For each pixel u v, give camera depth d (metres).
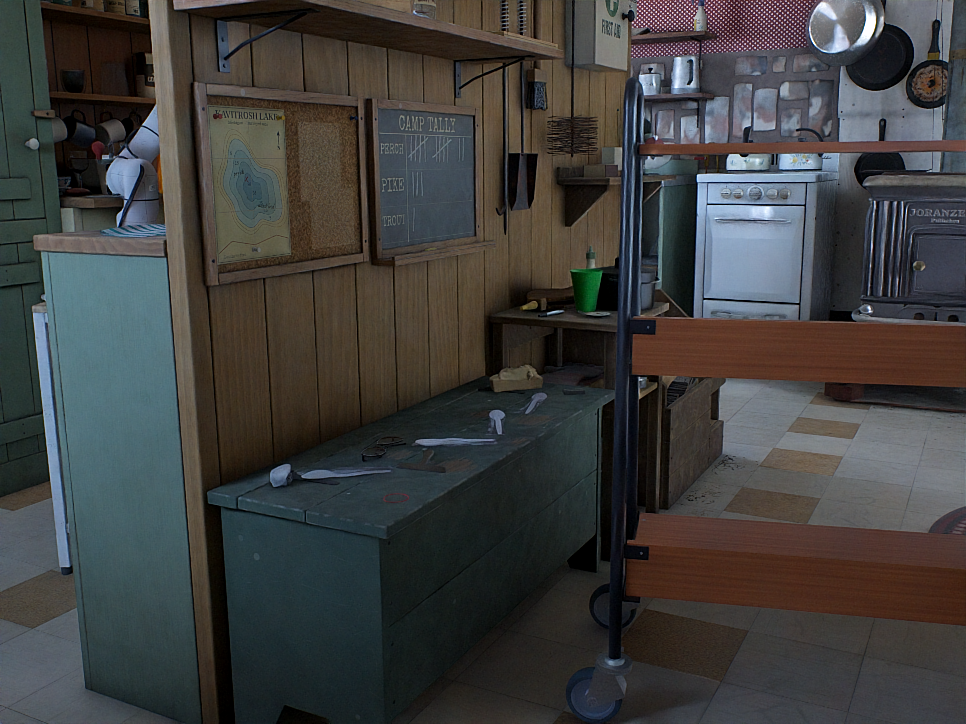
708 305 4.451
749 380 4.342
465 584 1.724
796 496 2.839
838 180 4.679
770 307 4.322
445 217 2.175
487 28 2.293
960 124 4.116
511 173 2.398
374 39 1.790
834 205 4.621
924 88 4.392
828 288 4.678
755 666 1.888
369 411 1.991
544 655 1.939
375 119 1.890
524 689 1.814
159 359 1.576
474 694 1.799
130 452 1.650
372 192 1.916
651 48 5.001
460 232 2.241
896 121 4.512
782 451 3.279
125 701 1.781
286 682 1.603
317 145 1.750
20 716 1.743
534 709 1.748
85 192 3.157
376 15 1.519
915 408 3.813
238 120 1.563
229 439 1.625
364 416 1.976
